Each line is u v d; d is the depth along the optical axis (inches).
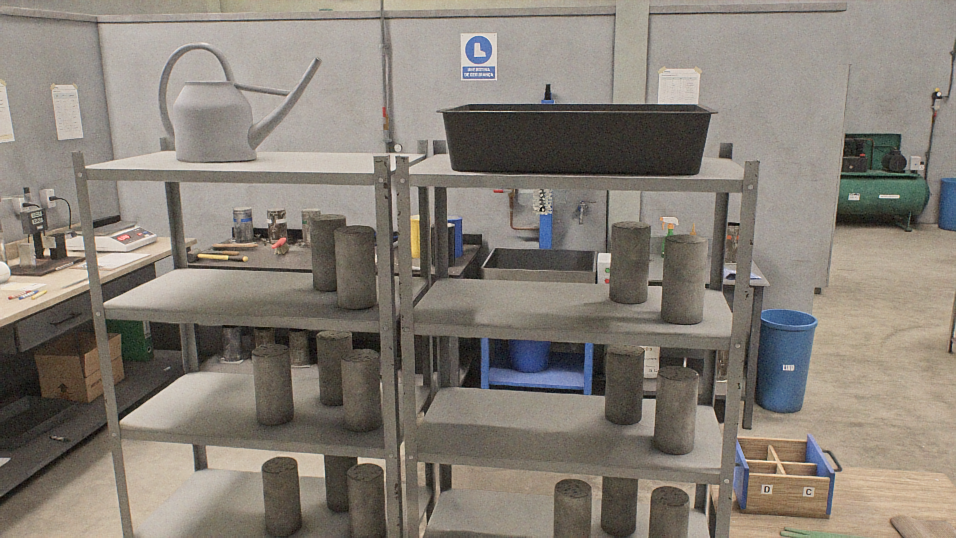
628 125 67.74
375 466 85.89
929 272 274.23
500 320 74.83
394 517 79.83
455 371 158.83
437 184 70.60
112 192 189.66
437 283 87.72
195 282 88.69
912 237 329.67
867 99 348.45
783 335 159.35
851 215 361.71
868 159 351.42
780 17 157.95
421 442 79.44
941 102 343.86
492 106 82.99
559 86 168.39
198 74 181.00
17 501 132.34
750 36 159.74
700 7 159.50
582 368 170.13
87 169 75.96
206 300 81.80
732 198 168.25
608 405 83.58
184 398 90.34
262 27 175.82
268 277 90.62
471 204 178.01
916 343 204.68
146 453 148.57
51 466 143.92
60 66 170.30
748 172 65.82
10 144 156.93
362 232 76.78
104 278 143.61
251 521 89.63
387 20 170.90
